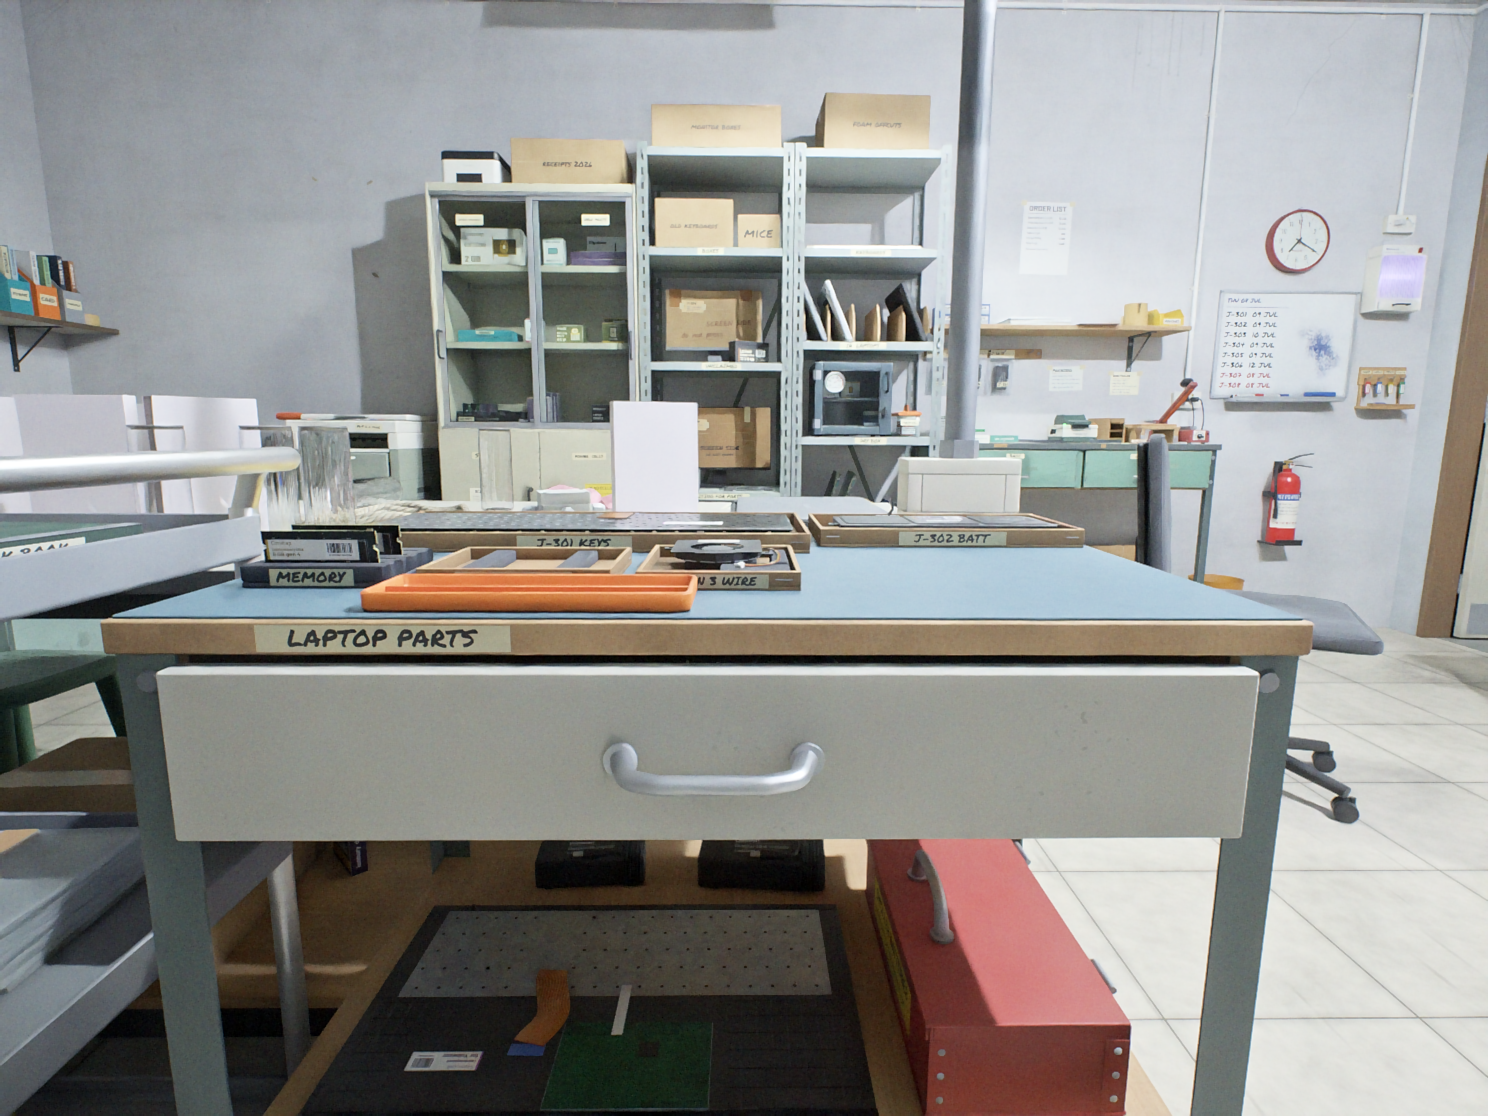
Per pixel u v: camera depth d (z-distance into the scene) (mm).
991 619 396
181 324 3280
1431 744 2225
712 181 3153
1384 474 3463
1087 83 3181
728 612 402
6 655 1502
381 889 1135
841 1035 559
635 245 2835
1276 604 1981
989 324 3109
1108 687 388
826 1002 591
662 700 386
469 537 593
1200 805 399
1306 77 3190
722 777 360
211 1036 428
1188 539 3497
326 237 3233
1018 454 2950
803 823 398
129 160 3173
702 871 756
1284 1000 1213
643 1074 521
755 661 579
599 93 3159
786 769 393
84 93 3129
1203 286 3319
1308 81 3192
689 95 3165
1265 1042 1129
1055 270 3297
